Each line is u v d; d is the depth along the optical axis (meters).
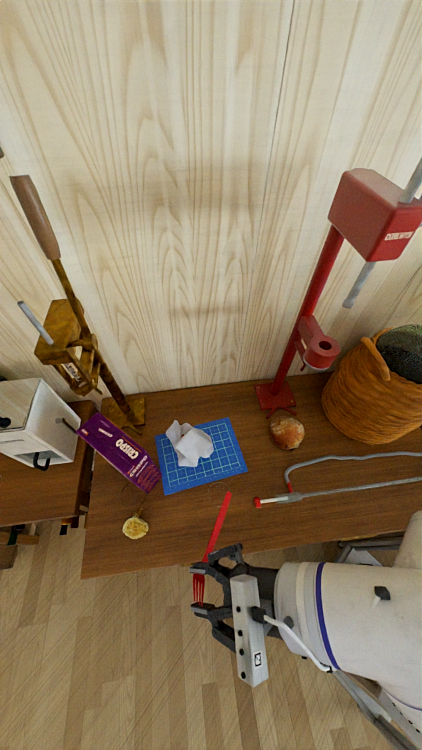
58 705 1.024
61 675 1.071
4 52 0.278
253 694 1.031
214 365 0.792
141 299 0.560
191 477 0.696
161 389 0.865
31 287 0.505
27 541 1.267
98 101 0.316
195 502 0.662
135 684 1.053
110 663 1.089
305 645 0.273
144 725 0.991
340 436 0.758
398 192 0.310
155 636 1.134
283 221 0.463
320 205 0.448
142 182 0.389
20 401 0.565
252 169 0.393
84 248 0.457
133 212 0.420
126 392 0.853
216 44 0.292
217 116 0.340
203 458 0.725
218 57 0.300
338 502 0.655
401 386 0.559
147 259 0.488
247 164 0.387
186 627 1.149
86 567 0.587
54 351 0.395
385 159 0.404
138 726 0.990
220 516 0.518
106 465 0.722
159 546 0.608
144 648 1.113
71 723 0.997
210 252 0.493
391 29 0.299
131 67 0.298
